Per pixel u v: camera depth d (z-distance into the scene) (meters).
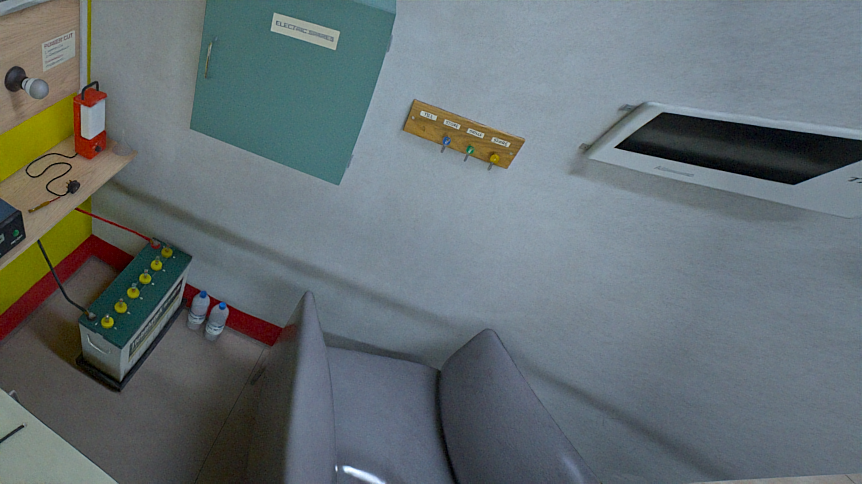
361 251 1.249
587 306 0.897
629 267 0.824
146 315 1.385
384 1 0.854
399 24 0.943
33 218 1.233
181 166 1.552
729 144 0.671
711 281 0.776
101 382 1.512
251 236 1.496
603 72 0.714
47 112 1.474
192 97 1.404
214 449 1.265
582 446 1.060
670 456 0.959
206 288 1.757
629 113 0.720
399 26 0.944
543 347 0.995
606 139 0.739
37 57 1.314
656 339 0.861
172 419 1.374
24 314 1.744
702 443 0.914
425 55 0.928
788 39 0.621
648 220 0.774
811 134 0.637
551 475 0.778
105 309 1.397
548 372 1.017
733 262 0.750
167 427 1.343
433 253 1.091
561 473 0.777
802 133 0.639
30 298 1.749
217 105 1.115
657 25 0.661
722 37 0.640
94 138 1.484
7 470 0.673
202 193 1.547
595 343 0.925
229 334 1.752
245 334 1.746
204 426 1.347
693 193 0.729
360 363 1.145
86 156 1.500
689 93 0.678
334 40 0.871
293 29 0.917
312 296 1.161
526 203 0.881
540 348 1.000
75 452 0.716
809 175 0.655
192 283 1.795
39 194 1.329
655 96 0.695
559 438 0.812
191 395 1.473
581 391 0.994
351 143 0.937
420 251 1.117
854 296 0.713
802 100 0.640
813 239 0.700
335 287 1.363
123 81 1.547
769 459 0.871
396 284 1.208
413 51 0.945
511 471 0.801
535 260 0.917
